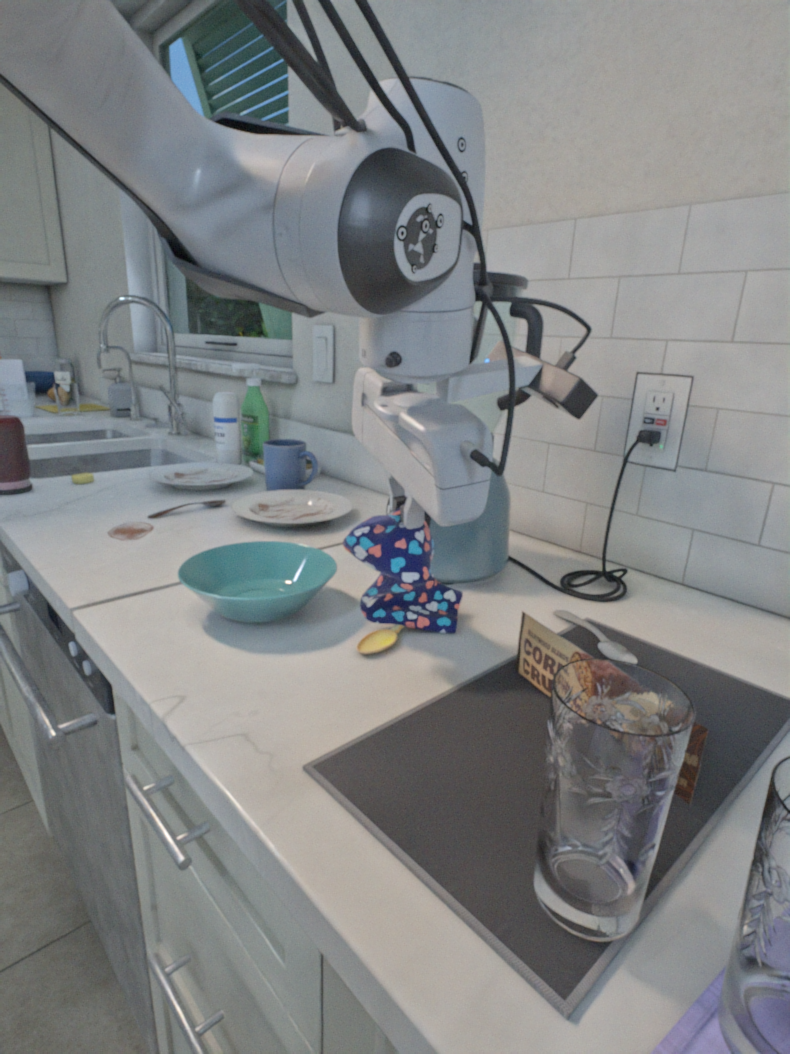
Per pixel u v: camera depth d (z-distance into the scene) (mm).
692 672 563
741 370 683
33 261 2355
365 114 347
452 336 431
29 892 1322
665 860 355
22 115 2218
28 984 1138
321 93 279
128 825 778
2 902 1296
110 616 631
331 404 1278
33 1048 1038
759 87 626
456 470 426
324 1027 419
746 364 678
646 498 795
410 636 616
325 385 1281
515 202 862
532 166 832
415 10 930
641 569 818
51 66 248
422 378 452
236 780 409
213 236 357
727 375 695
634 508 810
